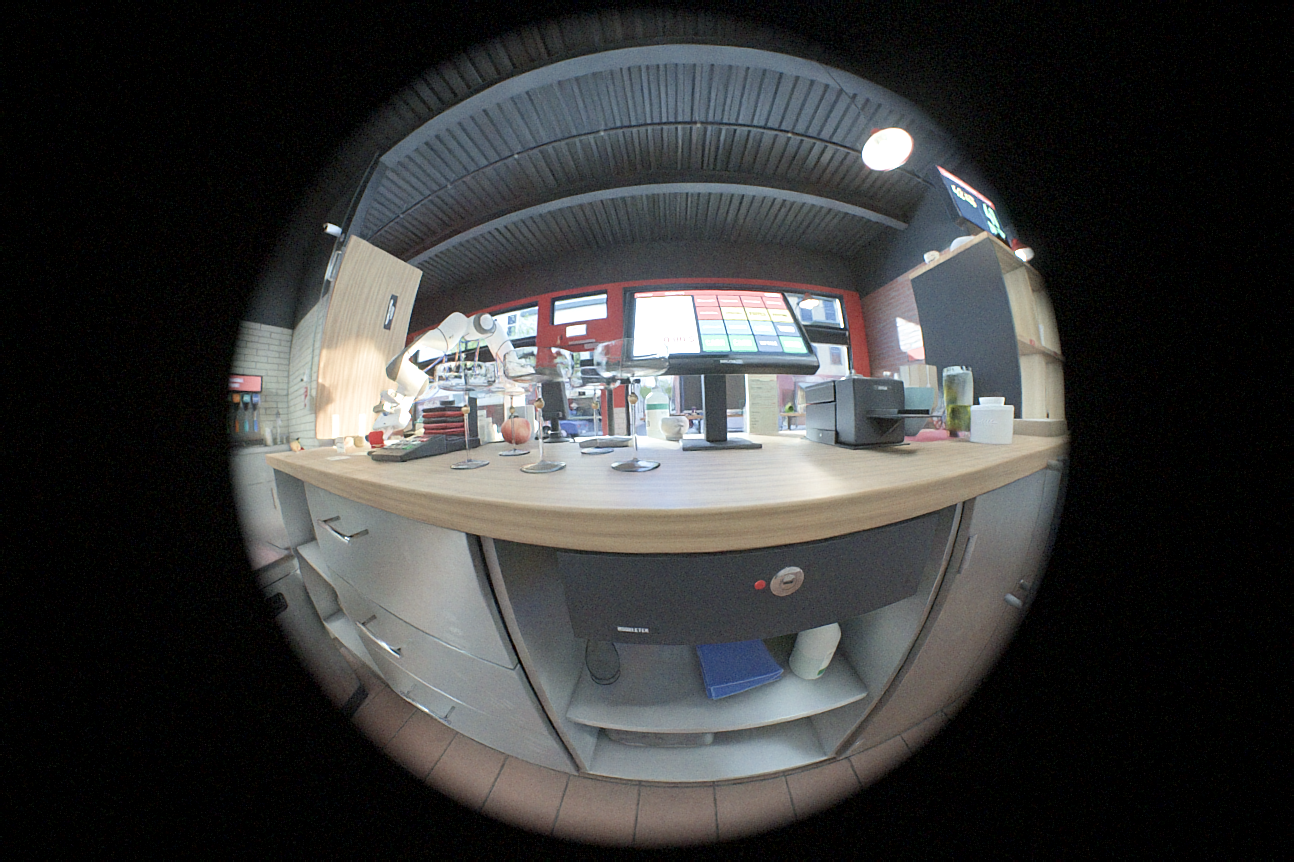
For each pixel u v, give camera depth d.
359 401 0.764
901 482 0.167
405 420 0.655
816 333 3.433
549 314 3.709
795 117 1.109
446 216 2.064
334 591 0.489
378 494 0.211
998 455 0.163
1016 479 0.136
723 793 0.226
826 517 0.169
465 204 2.019
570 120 1.270
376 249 0.632
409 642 0.240
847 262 3.207
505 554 0.245
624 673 0.383
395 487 0.207
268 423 0.807
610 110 1.235
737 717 0.259
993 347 0.373
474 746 0.292
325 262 0.883
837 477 0.216
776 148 1.519
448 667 0.241
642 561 0.185
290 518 0.381
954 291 0.483
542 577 0.319
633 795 0.239
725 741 0.337
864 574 0.169
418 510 0.204
